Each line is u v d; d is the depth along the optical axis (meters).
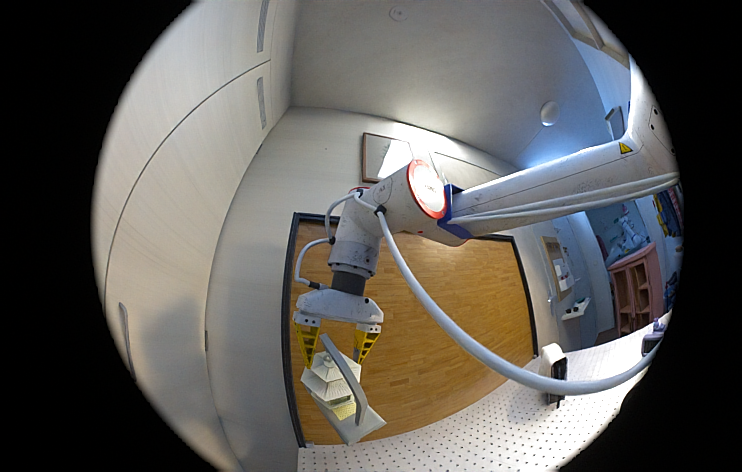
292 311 0.363
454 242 0.293
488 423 0.216
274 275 0.472
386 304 0.457
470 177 1.084
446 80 0.881
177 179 0.207
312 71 0.757
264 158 0.665
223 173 0.422
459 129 1.247
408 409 0.312
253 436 0.148
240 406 0.205
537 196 0.159
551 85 0.701
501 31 0.473
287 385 0.251
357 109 1.063
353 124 0.985
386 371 0.361
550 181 0.145
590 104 0.647
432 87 0.935
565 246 1.271
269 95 0.591
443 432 0.237
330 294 0.215
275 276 0.471
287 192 0.624
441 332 0.463
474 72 0.800
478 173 1.159
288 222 0.570
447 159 1.097
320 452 0.152
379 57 0.742
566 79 0.580
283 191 0.621
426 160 1.009
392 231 0.245
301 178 0.676
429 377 0.380
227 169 0.443
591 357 0.204
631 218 1.197
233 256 0.443
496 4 0.296
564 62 0.455
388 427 0.267
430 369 0.394
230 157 0.445
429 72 0.837
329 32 0.549
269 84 0.543
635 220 1.073
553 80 0.652
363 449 0.190
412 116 1.146
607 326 0.802
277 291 0.452
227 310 0.358
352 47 0.664
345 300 0.228
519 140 1.289
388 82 0.901
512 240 0.805
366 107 1.057
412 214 0.198
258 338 0.361
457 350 0.446
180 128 0.167
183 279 0.236
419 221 0.208
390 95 0.988
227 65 0.223
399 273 0.517
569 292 0.918
